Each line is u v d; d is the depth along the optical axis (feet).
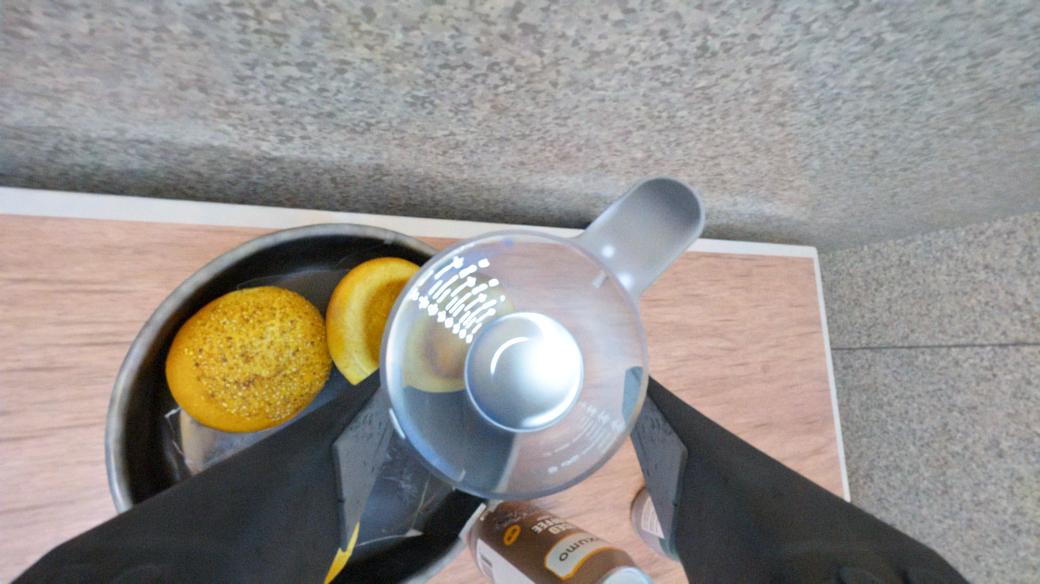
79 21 0.489
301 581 0.233
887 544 0.192
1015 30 0.618
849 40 0.614
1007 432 1.848
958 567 1.982
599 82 0.673
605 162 0.979
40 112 0.651
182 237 0.863
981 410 1.914
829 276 2.421
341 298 0.811
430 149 0.857
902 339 2.148
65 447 0.754
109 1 0.465
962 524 1.970
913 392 2.114
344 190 1.036
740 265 1.634
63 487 0.747
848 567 0.178
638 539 1.281
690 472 0.272
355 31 0.533
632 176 1.075
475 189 1.089
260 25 0.513
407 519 0.954
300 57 0.572
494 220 1.366
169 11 0.484
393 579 0.833
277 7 0.489
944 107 0.831
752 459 0.259
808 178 1.179
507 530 0.923
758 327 1.641
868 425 2.272
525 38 0.565
